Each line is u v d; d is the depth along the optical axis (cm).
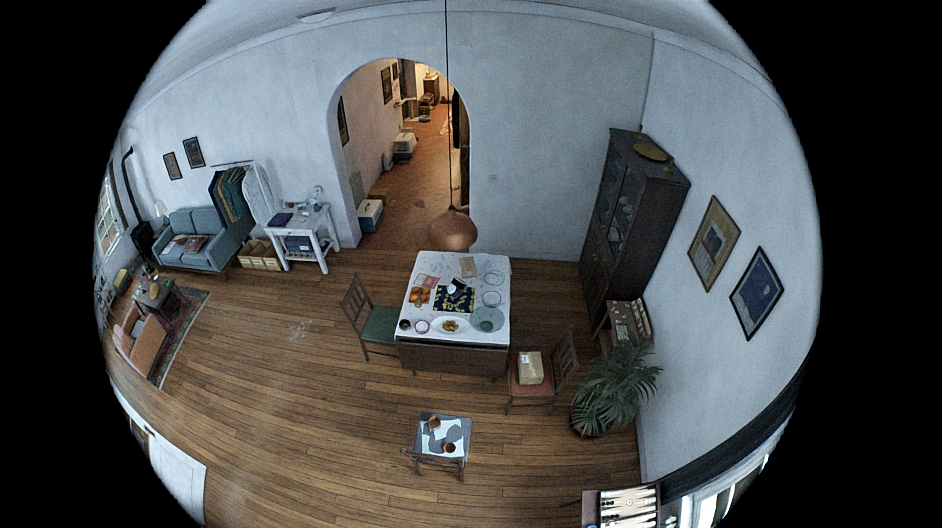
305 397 293.2
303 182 388.8
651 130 269.0
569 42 249.2
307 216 388.3
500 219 399.6
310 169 374.9
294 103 315.0
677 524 136.8
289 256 414.1
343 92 415.2
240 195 372.9
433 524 210.3
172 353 313.8
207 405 271.4
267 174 383.3
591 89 277.9
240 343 336.4
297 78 294.0
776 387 94.9
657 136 257.8
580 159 332.2
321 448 256.0
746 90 114.6
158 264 417.3
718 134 161.9
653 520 144.2
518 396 252.7
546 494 225.8
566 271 417.9
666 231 240.4
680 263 224.9
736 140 142.0
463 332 259.3
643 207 229.2
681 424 188.1
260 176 365.0
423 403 293.4
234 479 216.7
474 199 384.3
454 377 313.5
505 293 291.9
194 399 273.4
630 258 264.8
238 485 213.0
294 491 221.3
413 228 489.5
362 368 320.4
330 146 352.3
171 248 407.2
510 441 264.1
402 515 215.4
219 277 419.4
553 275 413.3
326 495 223.0
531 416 280.8
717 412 148.3
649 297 277.3
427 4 234.8
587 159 330.9
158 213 410.4
